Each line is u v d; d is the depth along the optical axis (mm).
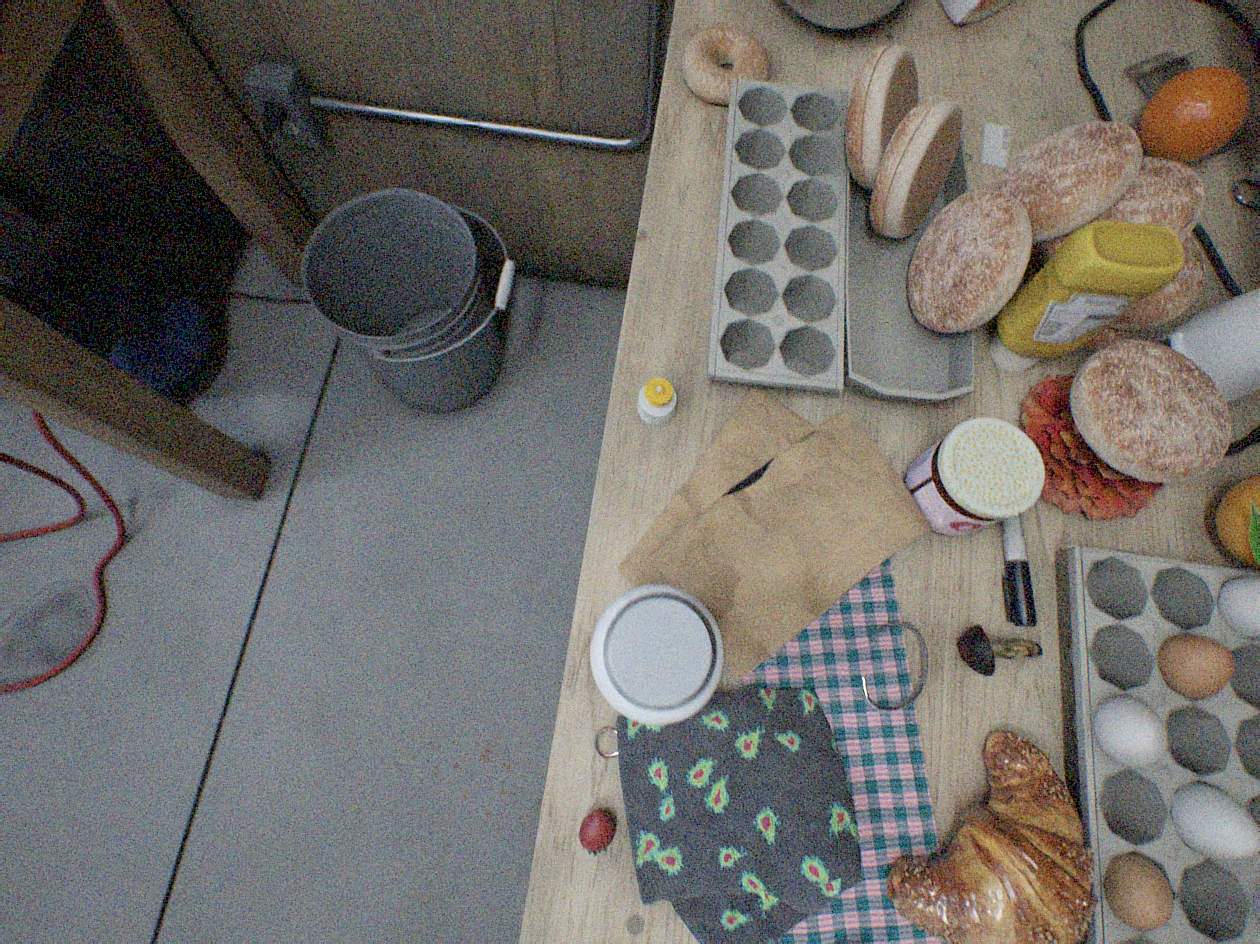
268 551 1352
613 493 523
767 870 412
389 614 1324
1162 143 601
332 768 1238
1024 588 495
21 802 1205
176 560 1341
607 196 1259
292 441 1422
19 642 1285
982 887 403
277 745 1247
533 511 1395
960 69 663
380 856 1199
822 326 532
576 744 468
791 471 513
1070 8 693
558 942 432
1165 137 596
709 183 612
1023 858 399
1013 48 674
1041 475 457
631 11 904
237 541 1356
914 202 547
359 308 1339
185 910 1164
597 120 1090
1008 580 505
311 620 1315
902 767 466
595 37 949
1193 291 511
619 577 503
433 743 1257
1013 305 513
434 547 1366
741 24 671
